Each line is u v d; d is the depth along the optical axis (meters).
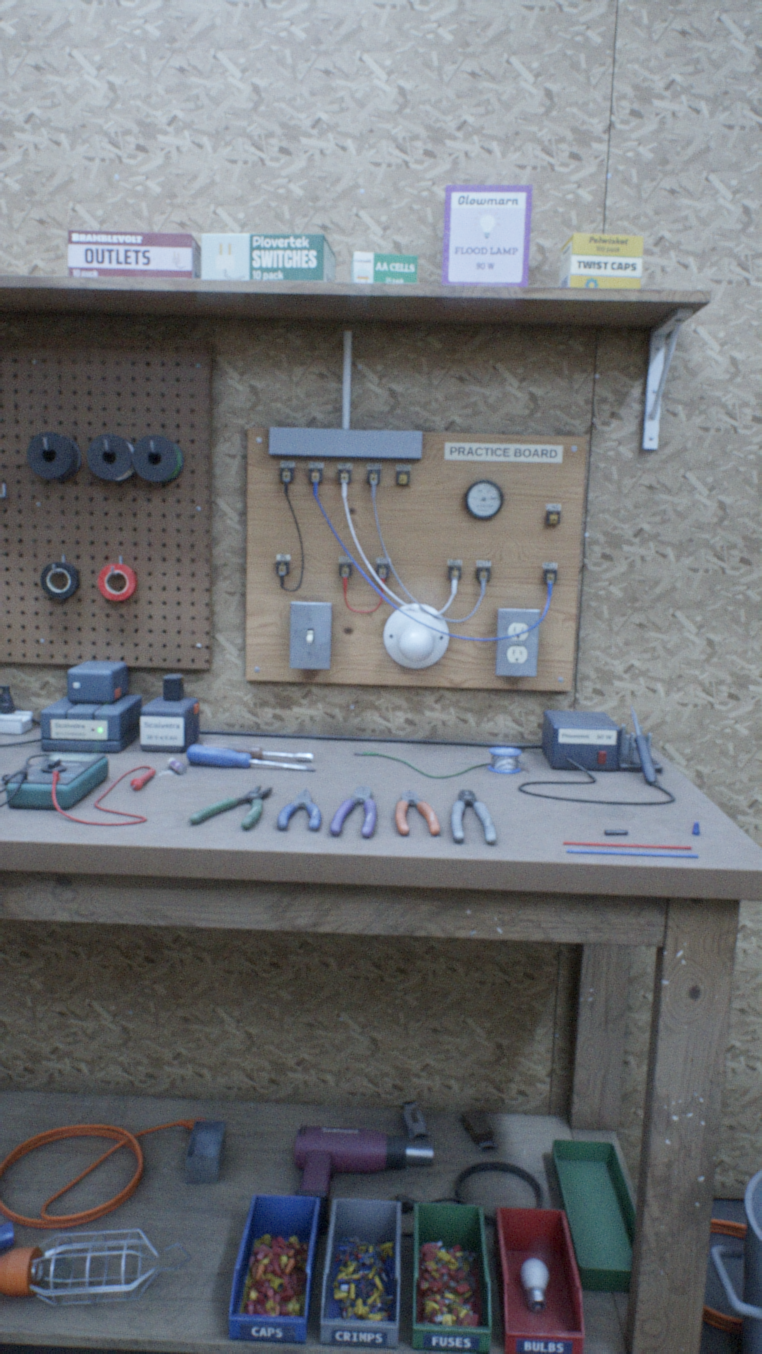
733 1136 1.856
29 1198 1.577
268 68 1.585
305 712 1.753
